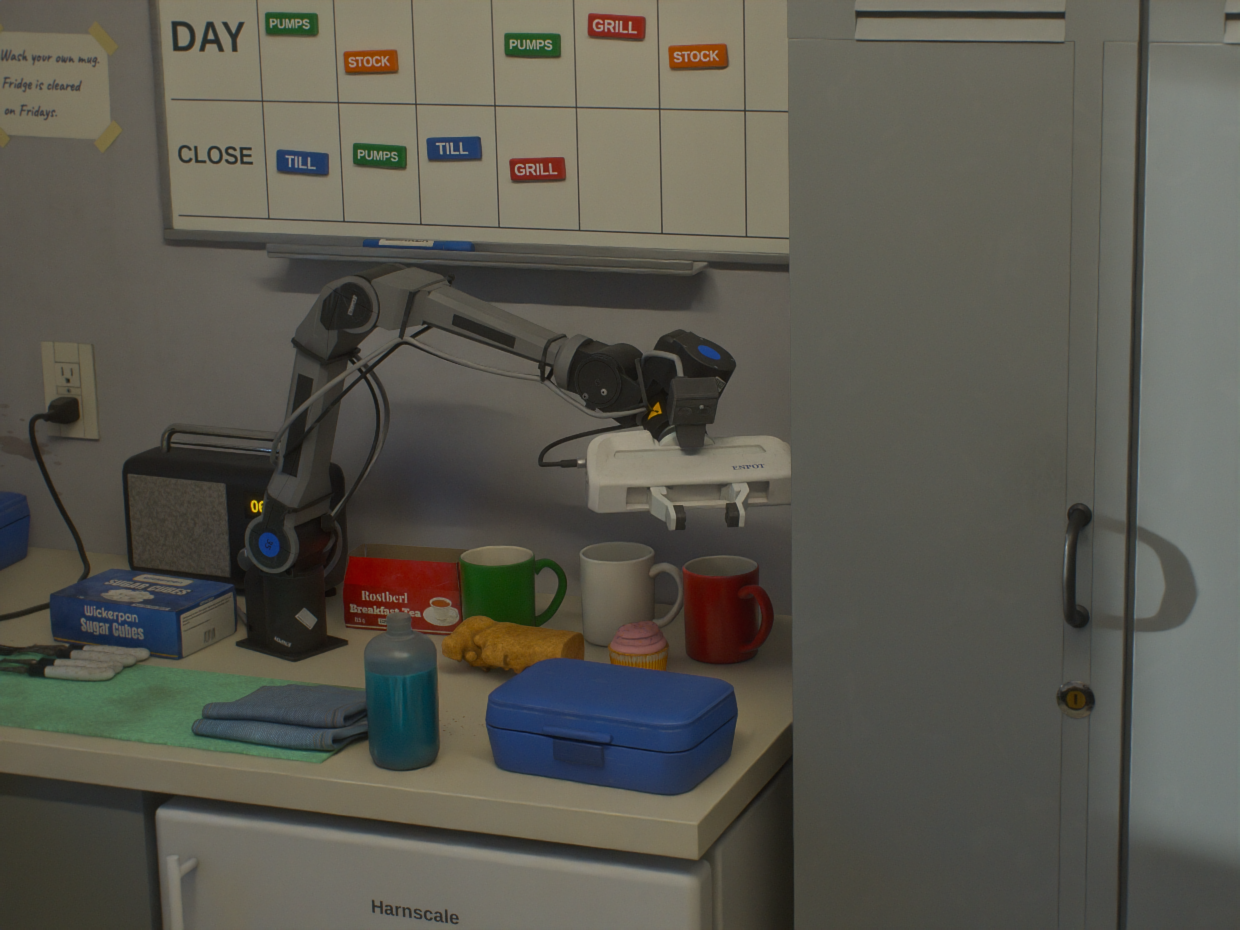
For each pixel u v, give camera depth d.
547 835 2.340
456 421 2.953
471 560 2.792
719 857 2.367
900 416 2.272
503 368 2.917
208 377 3.056
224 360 3.043
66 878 2.569
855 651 2.339
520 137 2.831
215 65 2.944
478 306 2.591
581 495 2.919
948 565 2.288
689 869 2.322
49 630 2.869
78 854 2.557
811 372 2.292
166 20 2.953
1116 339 2.189
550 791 2.365
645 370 2.505
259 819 2.465
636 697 2.383
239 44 2.927
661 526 2.893
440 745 2.488
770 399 2.812
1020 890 2.335
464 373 2.936
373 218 2.917
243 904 2.486
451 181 2.873
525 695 2.395
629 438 2.449
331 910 2.451
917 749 2.339
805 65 2.230
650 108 2.770
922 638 2.313
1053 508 2.242
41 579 3.062
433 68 2.849
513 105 2.826
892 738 2.346
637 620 2.756
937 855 2.356
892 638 2.323
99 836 2.543
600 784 2.373
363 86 2.884
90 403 3.116
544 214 2.842
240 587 2.958
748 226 2.762
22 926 2.603
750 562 2.729
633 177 2.795
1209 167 2.128
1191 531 2.204
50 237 3.089
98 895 2.560
